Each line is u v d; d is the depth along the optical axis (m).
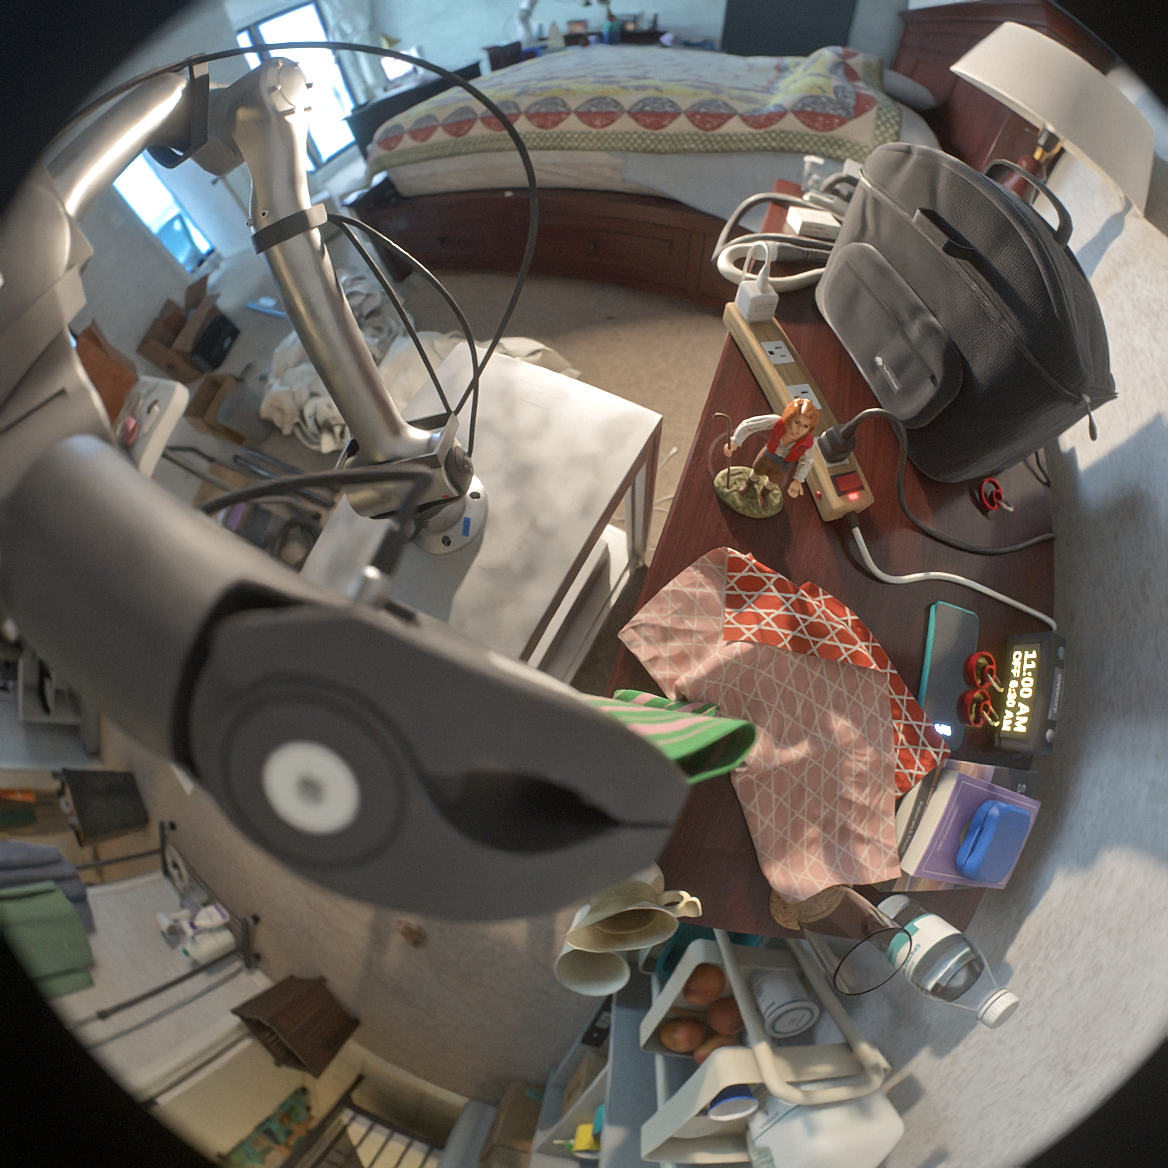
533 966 0.838
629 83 0.630
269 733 0.052
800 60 0.762
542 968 0.837
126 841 0.807
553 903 0.081
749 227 0.881
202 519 0.068
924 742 0.306
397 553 0.107
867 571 0.363
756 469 0.332
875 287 0.306
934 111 0.485
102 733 0.967
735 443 0.296
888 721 0.326
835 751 0.320
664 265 1.149
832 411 0.406
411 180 0.971
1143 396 0.212
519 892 0.075
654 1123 0.207
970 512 0.375
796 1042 0.413
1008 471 0.387
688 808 0.320
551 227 1.092
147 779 0.931
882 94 0.436
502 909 0.072
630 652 0.353
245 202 1.037
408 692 0.066
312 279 0.173
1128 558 0.261
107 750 0.944
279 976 0.737
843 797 0.312
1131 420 0.246
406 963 0.823
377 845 0.060
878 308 0.318
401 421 0.306
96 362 0.346
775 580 0.349
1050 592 0.347
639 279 1.237
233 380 1.116
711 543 0.374
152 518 0.052
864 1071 0.182
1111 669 0.261
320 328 0.201
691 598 0.360
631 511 0.721
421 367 1.094
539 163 0.892
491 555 0.437
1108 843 0.159
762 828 0.302
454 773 0.081
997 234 0.152
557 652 0.918
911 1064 0.178
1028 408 0.219
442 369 0.504
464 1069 0.678
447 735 0.069
